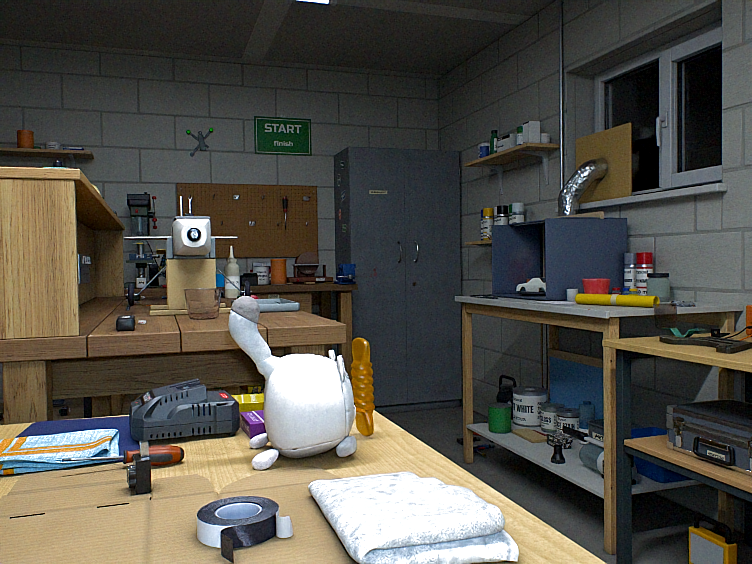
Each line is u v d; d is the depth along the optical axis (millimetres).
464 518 579
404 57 4409
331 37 3998
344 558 579
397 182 4446
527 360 3847
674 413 1998
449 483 781
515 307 2790
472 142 4439
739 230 2426
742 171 2406
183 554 592
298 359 882
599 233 2884
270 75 4555
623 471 2139
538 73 3661
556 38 3491
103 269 2746
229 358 1643
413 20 3739
